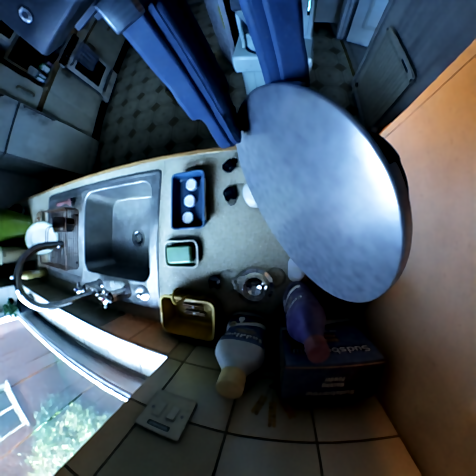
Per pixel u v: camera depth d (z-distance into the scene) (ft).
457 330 0.357
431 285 0.540
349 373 0.706
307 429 0.611
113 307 2.012
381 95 2.431
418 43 1.207
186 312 1.709
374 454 0.380
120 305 1.976
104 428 0.517
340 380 0.716
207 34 4.750
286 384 0.784
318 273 0.340
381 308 0.930
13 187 3.700
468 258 0.359
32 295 1.925
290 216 0.320
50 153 3.825
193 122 4.889
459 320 0.359
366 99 3.027
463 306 0.355
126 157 5.511
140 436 0.534
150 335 1.550
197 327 1.626
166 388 0.911
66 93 3.799
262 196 0.412
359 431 0.523
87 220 2.174
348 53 3.636
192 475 0.389
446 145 0.416
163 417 0.661
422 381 0.444
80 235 2.169
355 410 0.661
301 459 0.451
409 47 1.397
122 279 1.938
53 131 3.727
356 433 0.517
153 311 1.850
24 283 2.149
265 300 1.551
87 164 5.385
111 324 1.619
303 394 0.762
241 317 1.471
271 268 1.552
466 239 0.371
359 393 0.685
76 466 0.293
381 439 0.442
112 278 1.982
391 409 0.555
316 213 0.232
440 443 0.233
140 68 5.491
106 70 4.953
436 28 0.835
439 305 0.474
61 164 4.308
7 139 2.432
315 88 4.015
